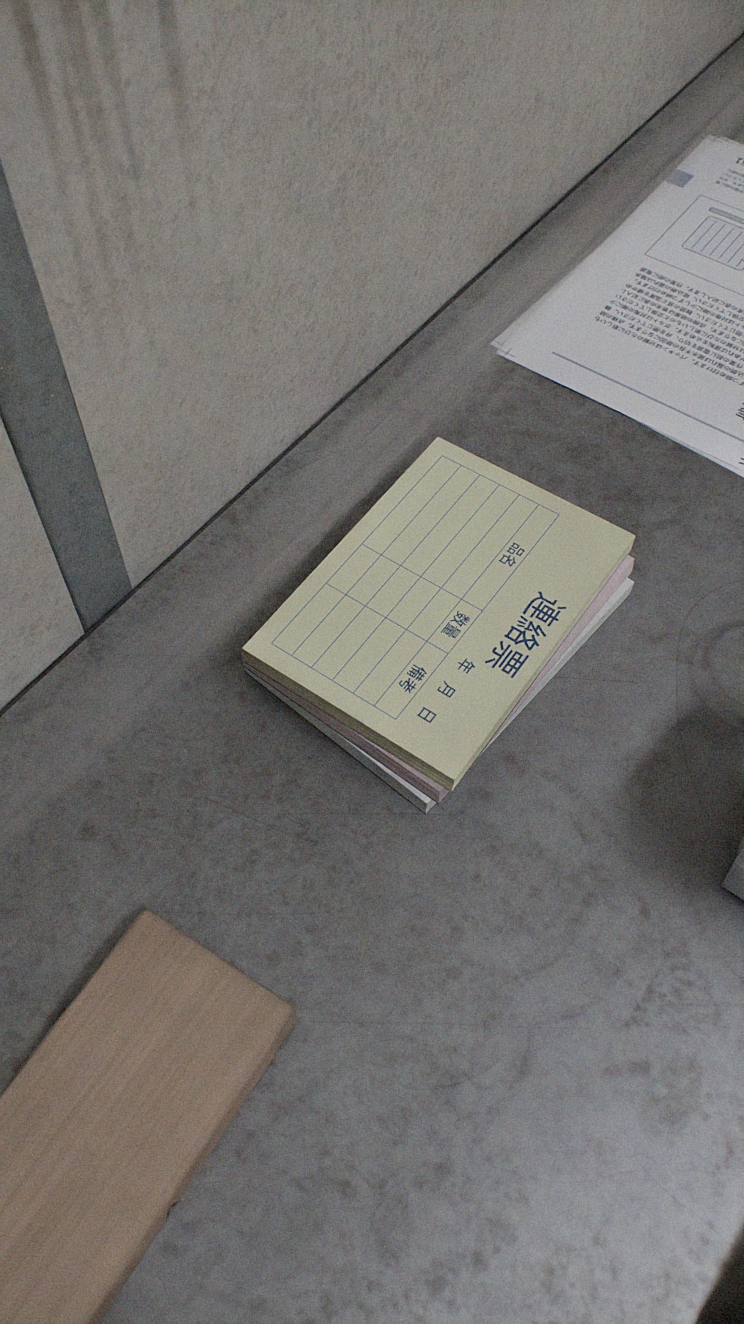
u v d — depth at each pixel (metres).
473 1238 0.359
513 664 0.444
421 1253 0.357
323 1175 0.370
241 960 0.411
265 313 0.489
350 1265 0.355
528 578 0.468
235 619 0.498
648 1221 0.361
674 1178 0.368
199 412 0.488
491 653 0.447
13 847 0.438
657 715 0.467
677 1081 0.385
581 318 0.608
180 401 0.472
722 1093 0.383
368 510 0.533
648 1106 0.381
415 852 0.434
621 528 0.482
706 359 0.588
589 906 0.421
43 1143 0.362
